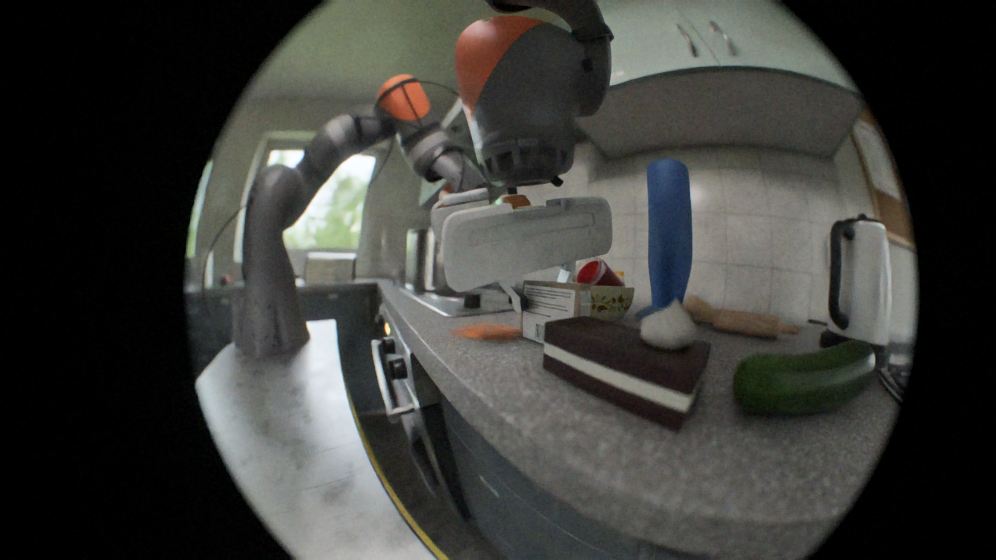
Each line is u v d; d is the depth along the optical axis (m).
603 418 0.106
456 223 0.164
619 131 0.501
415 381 0.273
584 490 0.069
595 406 0.119
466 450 0.257
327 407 0.140
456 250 0.172
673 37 0.181
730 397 0.107
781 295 0.339
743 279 0.421
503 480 0.192
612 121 0.459
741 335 0.269
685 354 0.098
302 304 0.589
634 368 0.108
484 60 0.096
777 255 0.342
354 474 0.081
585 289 0.206
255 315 0.115
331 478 0.061
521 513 0.177
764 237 0.366
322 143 0.191
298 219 0.243
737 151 0.372
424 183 1.228
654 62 0.239
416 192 1.520
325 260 0.801
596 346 0.129
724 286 0.461
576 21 0.086
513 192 0.260
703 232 0.493
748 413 0.083
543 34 0.083
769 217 0.346
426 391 0.287
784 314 0.331
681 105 0.320
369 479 0.086
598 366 0.128
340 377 0.213
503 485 0.194
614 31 0.267
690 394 0.082
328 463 0.073
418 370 0.278
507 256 0.197
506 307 0.436
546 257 0.218
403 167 1.362
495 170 0.159
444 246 0.166
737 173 0.391
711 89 0.226
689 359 0.090
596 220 0.232
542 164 0.156
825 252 0.218
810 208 0.237
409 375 0.293
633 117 0.422
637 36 0.235
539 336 0.237
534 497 0.155
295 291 0.247
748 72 0.121
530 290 0.245
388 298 0.461
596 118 0.457
